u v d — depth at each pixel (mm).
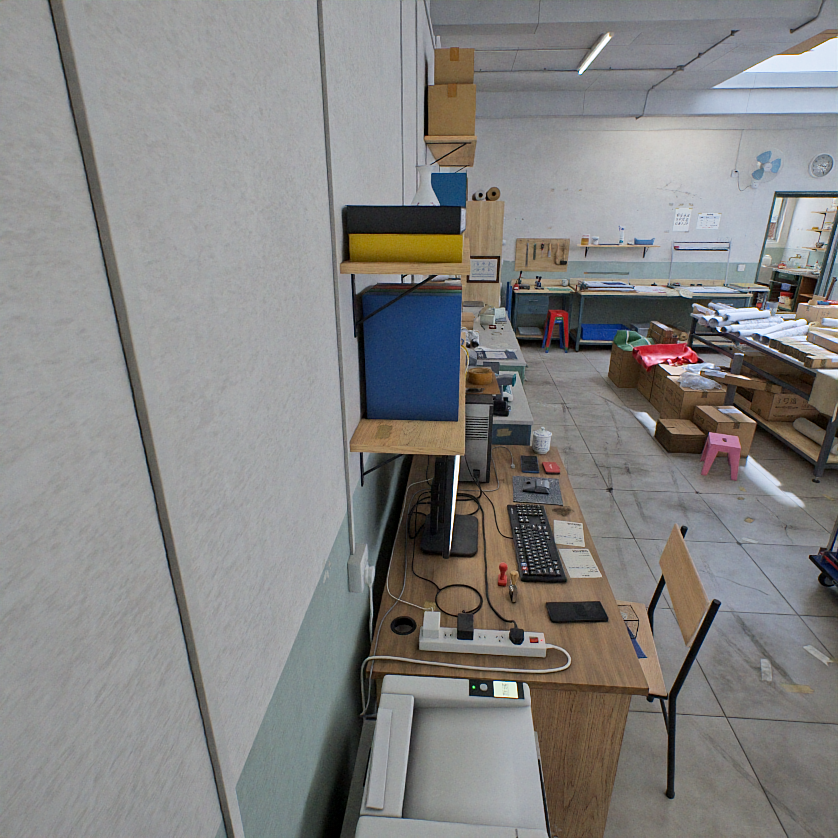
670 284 7494
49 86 326
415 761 1054
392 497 2081
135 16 407
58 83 333
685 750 1903
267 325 700
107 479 391
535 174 7301
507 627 1436
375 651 1352
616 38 4241
